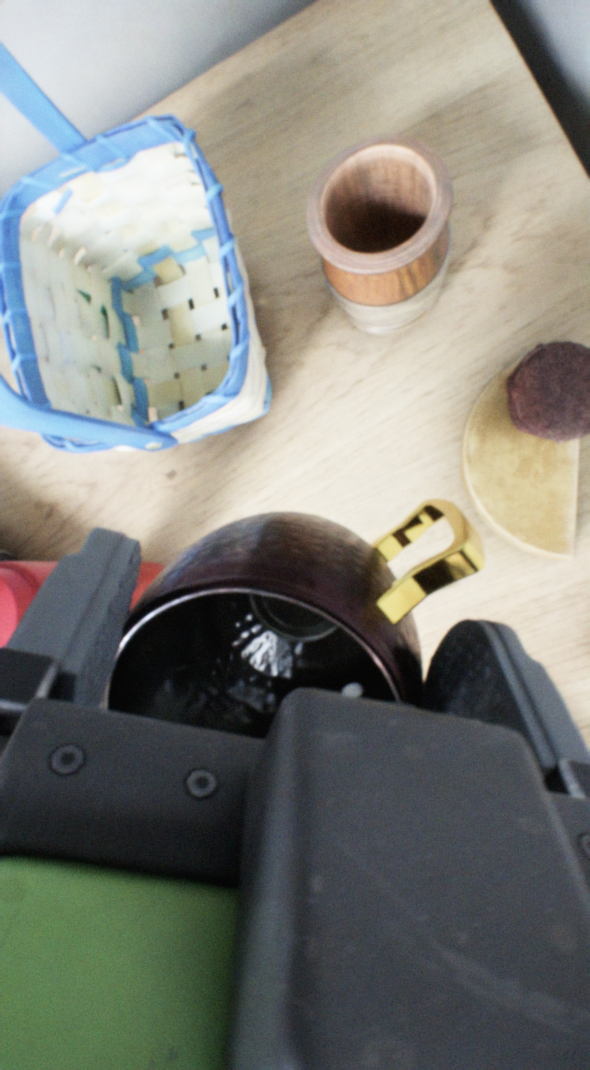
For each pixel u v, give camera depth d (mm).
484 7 375
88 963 52
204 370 423
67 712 74
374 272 291
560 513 324
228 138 426
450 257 376
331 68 405
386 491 382
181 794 69
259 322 412
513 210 365
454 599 366
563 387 314
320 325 399
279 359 407
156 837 64
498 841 52
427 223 282
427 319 378
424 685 155
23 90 279
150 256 406
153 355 428
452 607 366
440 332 376
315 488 395
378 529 382
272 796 55
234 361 290
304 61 411
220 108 429
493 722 118
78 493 450
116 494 440
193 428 335
